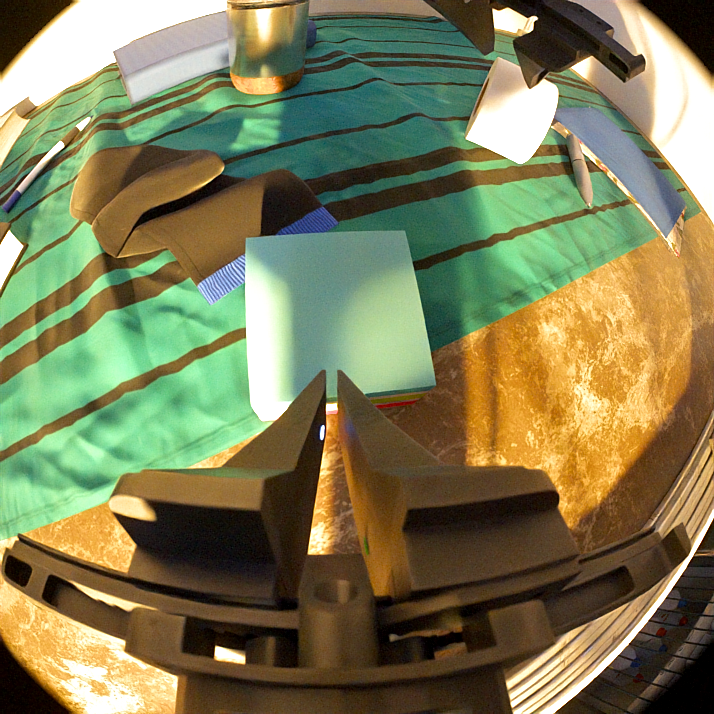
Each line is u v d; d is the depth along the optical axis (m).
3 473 0.129
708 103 0.231
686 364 0.228
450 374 0.190
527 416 0.189
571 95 0.382
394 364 0.145
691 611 0.509
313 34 0.280
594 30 0.077
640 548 0.057
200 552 0.052
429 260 0.212
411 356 0.147
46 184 0.200
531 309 0.213
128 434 0.155
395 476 0.055
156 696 0.104
